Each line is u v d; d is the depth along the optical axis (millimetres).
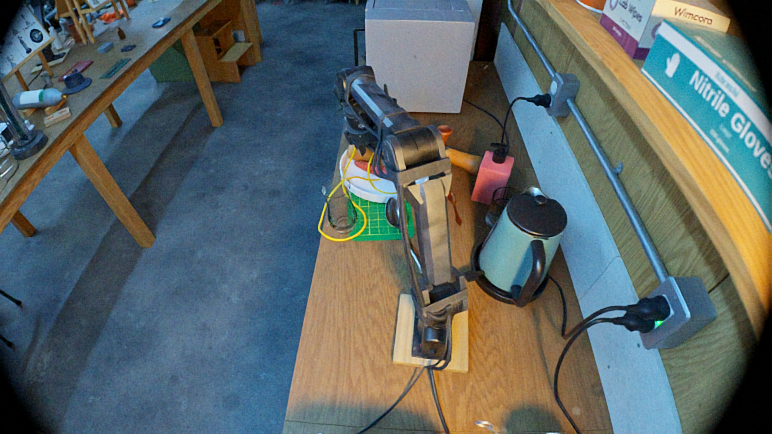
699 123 292
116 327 1670
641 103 328
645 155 593
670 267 519
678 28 310
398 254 884
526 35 1146
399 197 531
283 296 1799
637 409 543
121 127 2870
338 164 1119
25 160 1211
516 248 693
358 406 651
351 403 655
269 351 1607
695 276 464
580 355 703
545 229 653
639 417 534
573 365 690
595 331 708
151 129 2830
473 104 1314
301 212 2186
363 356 716
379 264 865
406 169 552
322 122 2838
